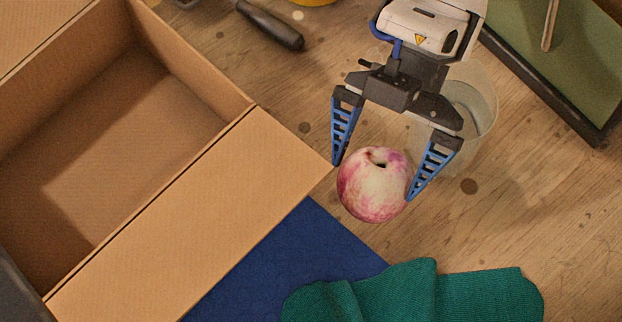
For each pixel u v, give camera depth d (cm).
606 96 92.5
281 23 103.5
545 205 97.6
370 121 101.4
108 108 101.3
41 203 96.6
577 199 97.9
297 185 82.5
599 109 95.2
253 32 105.8
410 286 92.3
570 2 86.8
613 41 85.1
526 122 101.6
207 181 83.8
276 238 95.4
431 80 82.3
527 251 95.5
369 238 95.9
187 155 99.1
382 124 101.2
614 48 85.7
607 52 87.2
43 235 95.2
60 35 90.8
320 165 83.3
